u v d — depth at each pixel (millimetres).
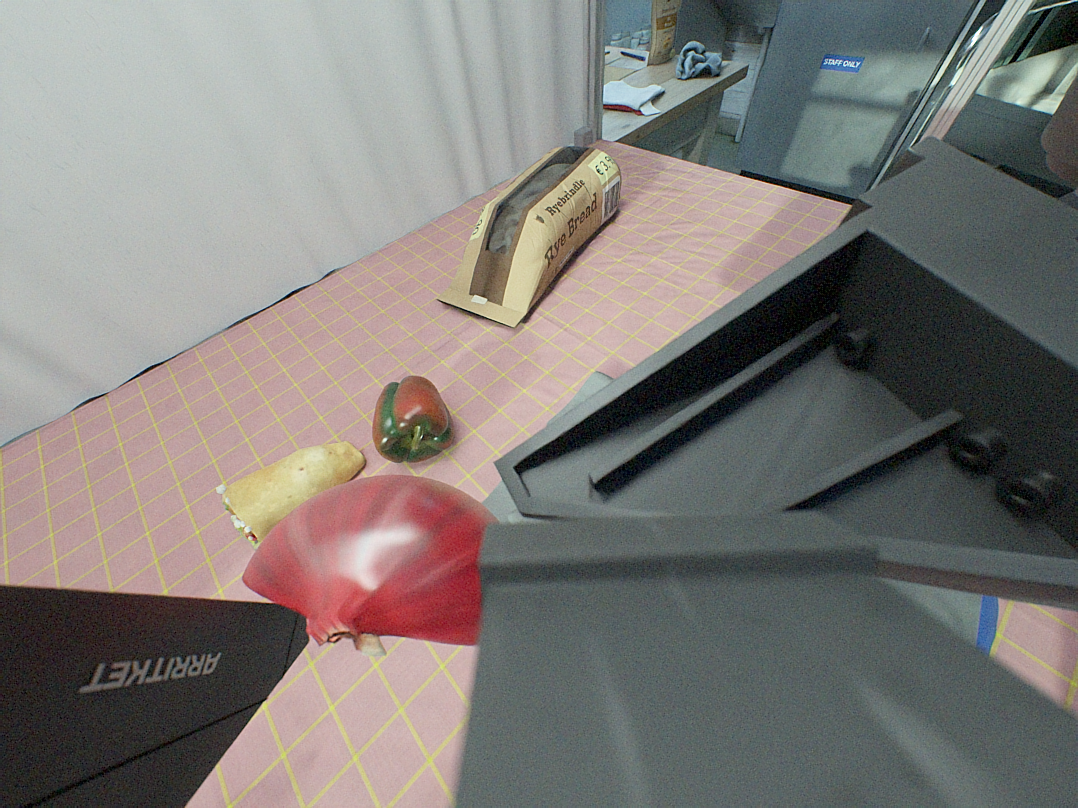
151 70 409
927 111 996
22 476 452
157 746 65
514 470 73
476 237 532
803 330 80
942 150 66
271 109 484
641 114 1047
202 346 560
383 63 541
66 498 428
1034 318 52
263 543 100
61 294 451
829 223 584
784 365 77
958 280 56
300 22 460
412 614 87
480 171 723
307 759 276
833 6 1637
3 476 455
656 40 1235
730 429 73
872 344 69
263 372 515
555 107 761
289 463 372
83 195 423
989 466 63
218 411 482
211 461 438
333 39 489
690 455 72
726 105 2680
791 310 76
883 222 61
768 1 1977
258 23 443
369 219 636
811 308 78
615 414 77
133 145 425
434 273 610
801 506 66
